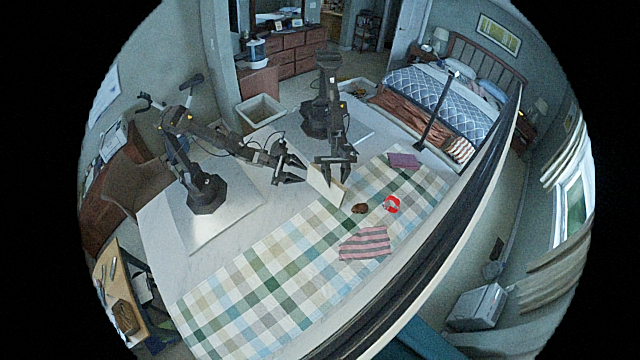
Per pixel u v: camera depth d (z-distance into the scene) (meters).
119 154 0.960
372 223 0.855
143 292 0.879
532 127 2.271
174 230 0.740
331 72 0.717
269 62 1.859
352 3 3.012
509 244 1.782
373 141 1.112
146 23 0.617
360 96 2.833
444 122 2.067
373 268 0.755
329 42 4.319
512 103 0.319
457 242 0.139
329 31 4.101
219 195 0.830
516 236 1.746
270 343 0.571
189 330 0.531
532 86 2.027
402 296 0.120
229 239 0.760
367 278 0.734
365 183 0.958
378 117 1.235
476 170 0.182
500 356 0.647
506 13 1.376
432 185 0.990
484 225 1.943
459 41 2.613
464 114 1.898
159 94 1.462
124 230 1.474
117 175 0.955
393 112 1.994
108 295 0.513
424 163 1.065
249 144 1.031
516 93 0.396
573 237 0.560
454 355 0.781
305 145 1.031
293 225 0.821
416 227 0.861
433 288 0.119
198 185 0.728
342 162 0.753
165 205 0.795
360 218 0.862
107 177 0.831
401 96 2.321
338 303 0.677
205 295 0.625
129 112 1.245
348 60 3.698
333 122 0.704
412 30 2.989
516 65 2.068
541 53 1.336
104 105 0.822
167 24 0.921
